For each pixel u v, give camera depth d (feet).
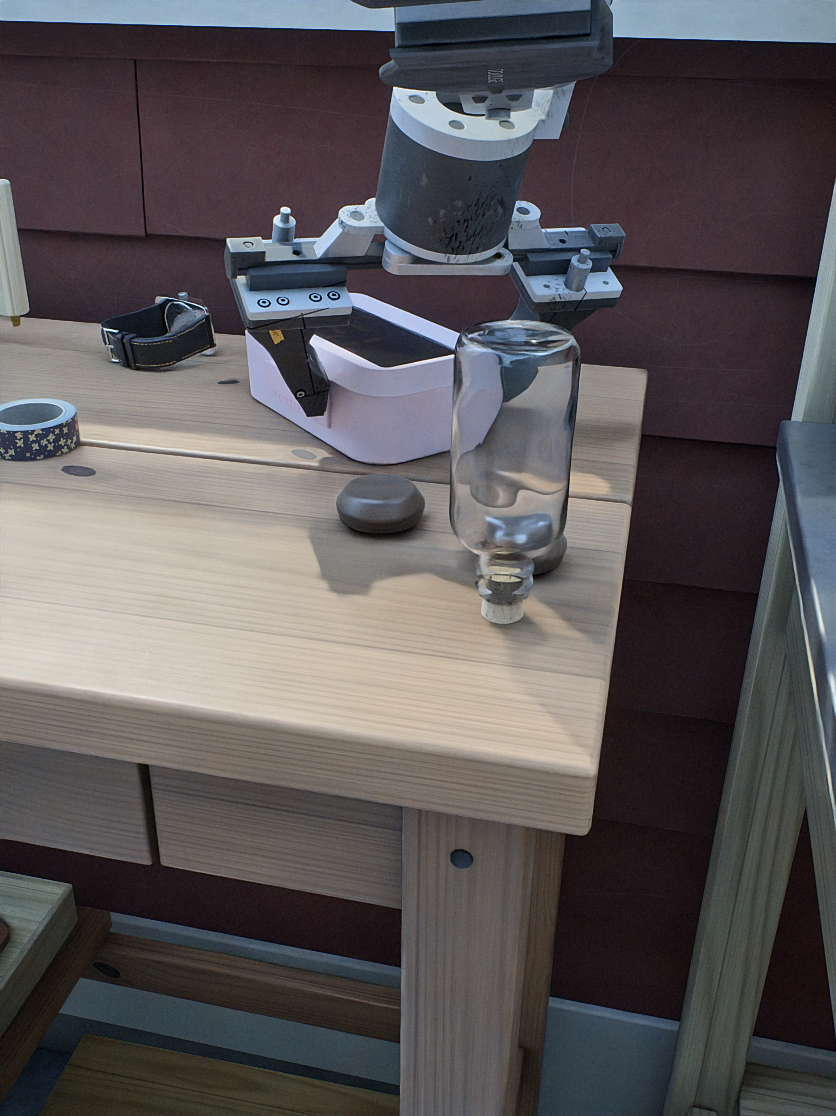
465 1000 1.295
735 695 2.449
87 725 1.137
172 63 2.116
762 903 2.337
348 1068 3.298
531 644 1.212
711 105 1.938
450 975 1.281
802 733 1.715
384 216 1.425
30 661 1.167
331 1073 3.348
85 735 1.144
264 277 1.426
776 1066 2.900
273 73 2.081
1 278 2.077
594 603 1.294
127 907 3.231
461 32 0.897
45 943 2.812
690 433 2.194
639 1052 2.990
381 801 1.096
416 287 2.205
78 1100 2.671
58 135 2.220
